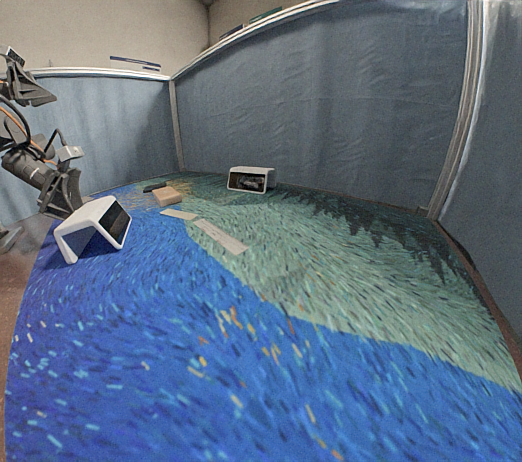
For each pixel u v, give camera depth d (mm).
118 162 751
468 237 212
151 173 945
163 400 80
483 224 175
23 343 77
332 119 457
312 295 171
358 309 148
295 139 565
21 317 99
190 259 231
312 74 414
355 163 470
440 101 248
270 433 66
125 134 735
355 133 432
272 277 200
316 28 328
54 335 98
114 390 77
